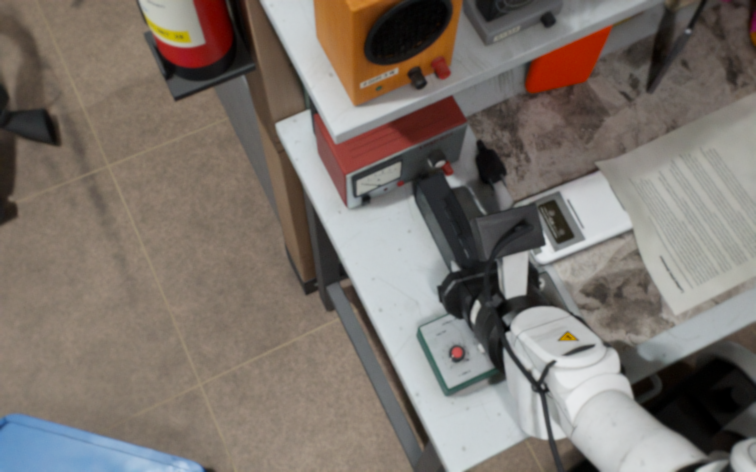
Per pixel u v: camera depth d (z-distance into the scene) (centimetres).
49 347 187.5
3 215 193.3
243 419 182.6
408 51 77.1
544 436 82.7
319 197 114.9
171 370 186.2
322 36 80.6
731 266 112.4
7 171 202.9
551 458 181.3
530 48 84.2
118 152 205.6
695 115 120.9
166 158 205.4
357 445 181.2
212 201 201.5
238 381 185.7
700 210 115.3
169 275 194.3
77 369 185.9
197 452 179.9
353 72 75.4
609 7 86.2
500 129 119.3
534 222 84.3
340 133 80.2
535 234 84.2
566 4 86.2
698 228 114.3
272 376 186.2
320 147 112.0
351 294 193.7
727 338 192.2
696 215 115.0
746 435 120.8
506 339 82.6
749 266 112.5
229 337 189.3
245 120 164.6
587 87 122.2
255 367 186.9
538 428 82.6
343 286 194.4
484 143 118.4
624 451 67.3
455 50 83.9
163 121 209.1
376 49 74.0
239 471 178.7
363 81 77.3
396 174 108.9
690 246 113.3
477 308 91.3
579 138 119.1
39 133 198.2
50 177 202.7
